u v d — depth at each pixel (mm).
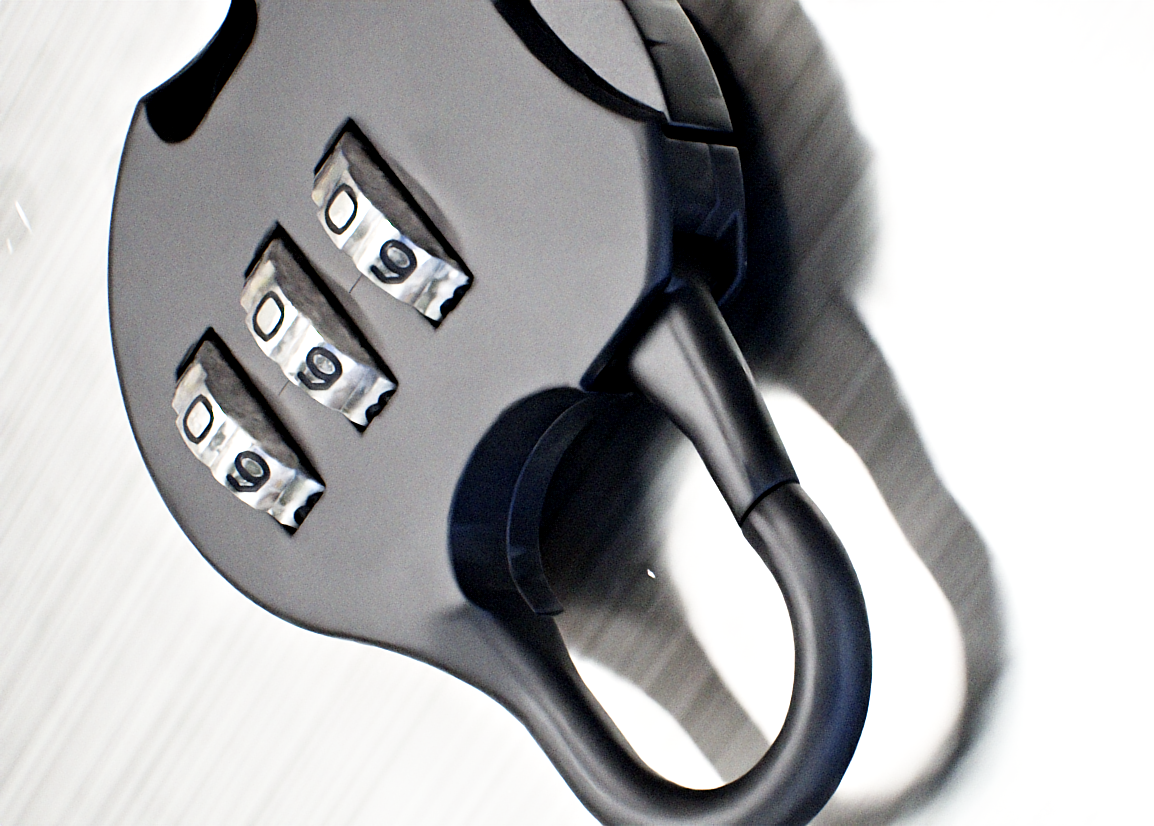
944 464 166
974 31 166
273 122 180
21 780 208
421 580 173
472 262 172
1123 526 160
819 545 161
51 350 207
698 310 166
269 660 195
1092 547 161
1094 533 161
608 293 166
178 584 199
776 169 173
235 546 182
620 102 167
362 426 177
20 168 209
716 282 169
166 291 185
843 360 170
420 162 174
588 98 167
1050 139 163
